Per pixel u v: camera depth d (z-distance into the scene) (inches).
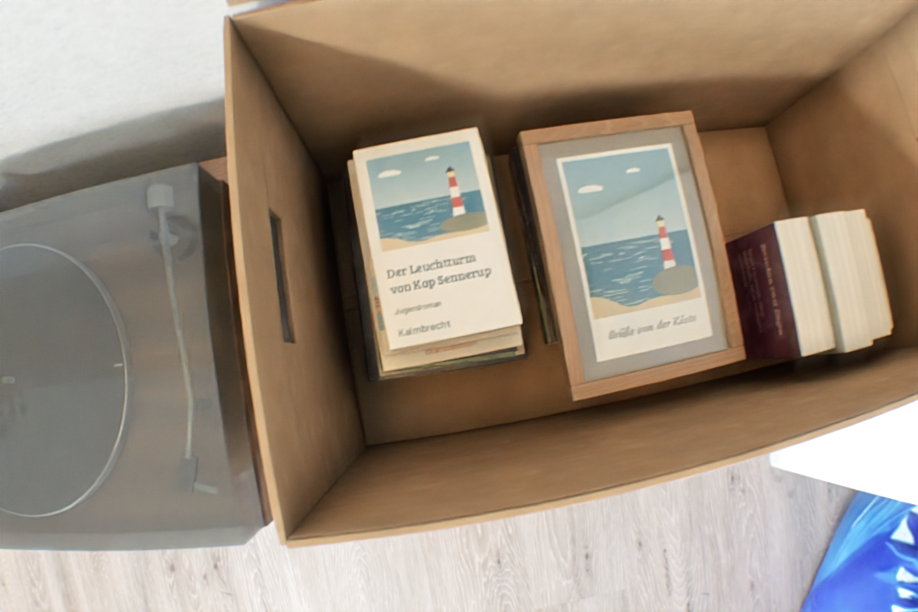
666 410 20.47
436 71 18.58
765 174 27.90
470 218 19.36
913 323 19.32
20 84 15.31
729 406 18.07
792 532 38.95
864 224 18.82
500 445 20.23
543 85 20.80
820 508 39.19
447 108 21.68
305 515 13.68
